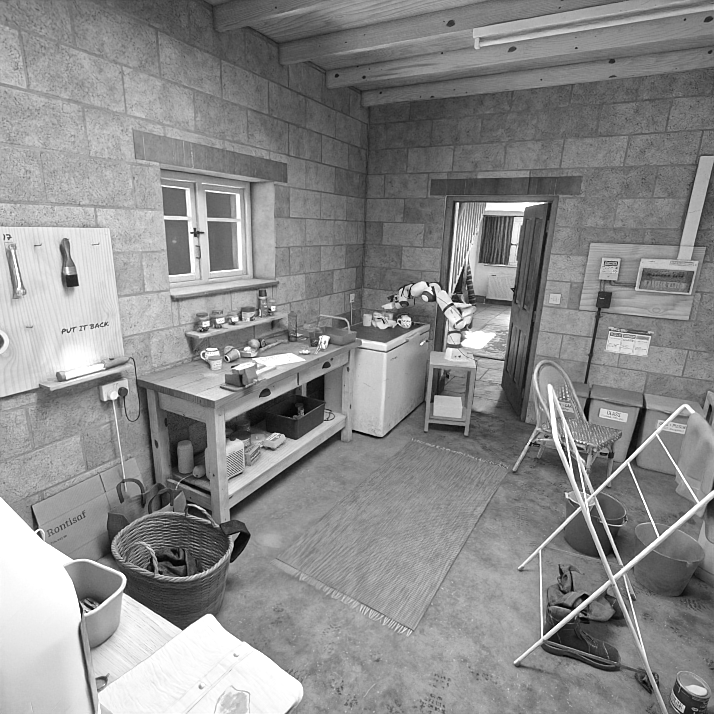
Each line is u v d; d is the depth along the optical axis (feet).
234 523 7.026
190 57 8.276
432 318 14.684
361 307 15.866
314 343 10.872
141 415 8.617
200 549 7.236
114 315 7.726
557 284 12.629
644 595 7.419
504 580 7.644
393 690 5.766
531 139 12.125
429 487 10.290
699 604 7.271
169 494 8.288
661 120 10.705
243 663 2.844
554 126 11.795
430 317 14.713
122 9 7.081
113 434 8.159
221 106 9.080
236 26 8.444
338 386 12.767
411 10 8.453
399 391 13.062
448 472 10.963
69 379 7.037
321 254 13.109
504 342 23.961
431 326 14.765
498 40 8.100
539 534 8.839
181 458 8.960
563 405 11.960
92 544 7.763
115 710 2.541
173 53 7.967
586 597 6.678
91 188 7.112
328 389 12.967
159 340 8.694
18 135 6.149
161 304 8.603
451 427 13.514
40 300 6.666
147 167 7.887
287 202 11.378
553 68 11.068
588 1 7.322
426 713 5.505
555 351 13.057
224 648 2.936
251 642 6.366
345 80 11.674
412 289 12.843
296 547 8.246
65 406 7.315
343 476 10.676
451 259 14.410
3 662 0.251
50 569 0.293
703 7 6.708
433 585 7.461
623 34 8.735
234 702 2.622
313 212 12.422
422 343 14.101
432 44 9.974
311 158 11.951
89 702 0.318
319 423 11.470
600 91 11.148
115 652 2.992
